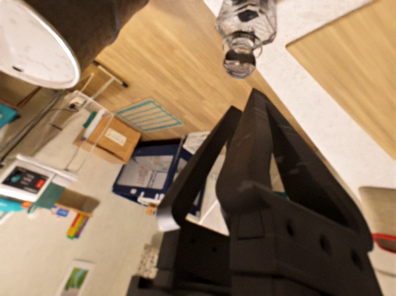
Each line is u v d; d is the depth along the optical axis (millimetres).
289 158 91
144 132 2936
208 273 86
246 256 55
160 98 2101
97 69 2004
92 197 2638
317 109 399
